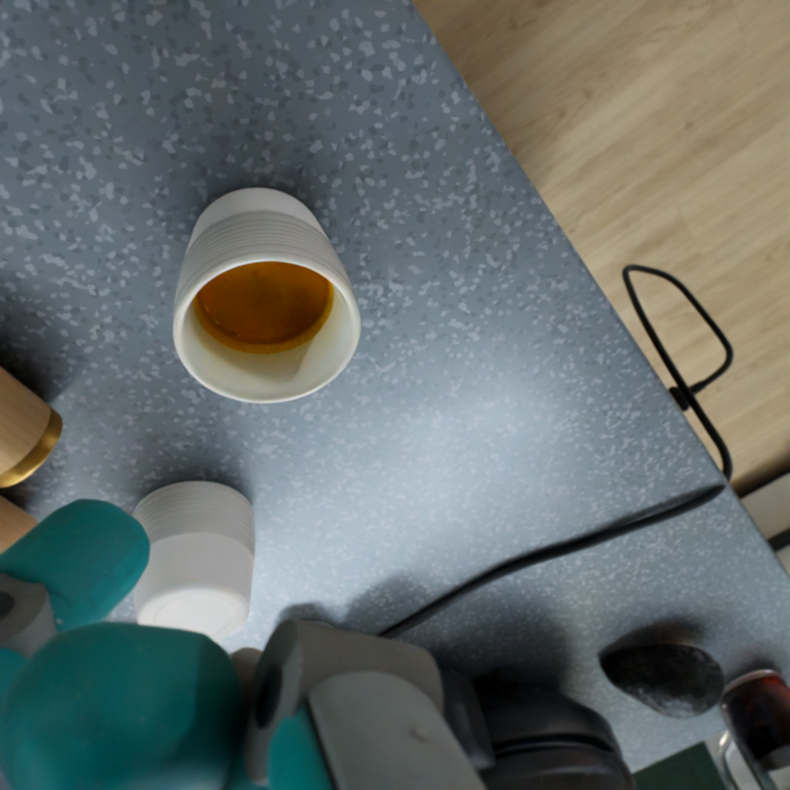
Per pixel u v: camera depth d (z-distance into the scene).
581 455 0.433
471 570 0.490
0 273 0.287
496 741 0.526
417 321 0.344
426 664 0.106
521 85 1.227
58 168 0.266
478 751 0.495
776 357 1.802
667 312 1.631
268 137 0.273
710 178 1.422
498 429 0.404
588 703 0.671
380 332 0.344
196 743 0.099
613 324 0.370
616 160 1.355
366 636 0.107
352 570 0.463
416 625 0.510
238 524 0.377
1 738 0.093
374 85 0.269
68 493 0.371
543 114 1.268
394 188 0.297
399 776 0.077
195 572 0.346
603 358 0.384
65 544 0.155
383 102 0.273
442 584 0.494
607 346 0.379
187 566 0.347
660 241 1.498
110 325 0.312
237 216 0.258
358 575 0.468
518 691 0.575
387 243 0.313
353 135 0.279
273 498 0.404
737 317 1.685
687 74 1.272
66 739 0.088
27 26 0.235
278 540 0.429
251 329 0.288
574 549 0.488
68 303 0.302
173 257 0.298
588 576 0.525
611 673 0.604
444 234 0.316
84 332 0.312
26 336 0.308
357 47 0.259
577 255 0.338
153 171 0.273
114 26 0.240
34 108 0.251
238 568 0.361
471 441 0.406
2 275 0.288
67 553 0.154
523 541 0.480
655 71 1.257
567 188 1.374
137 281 0.301
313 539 0.435
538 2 1.145
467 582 0.498
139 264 0.297
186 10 0.241
